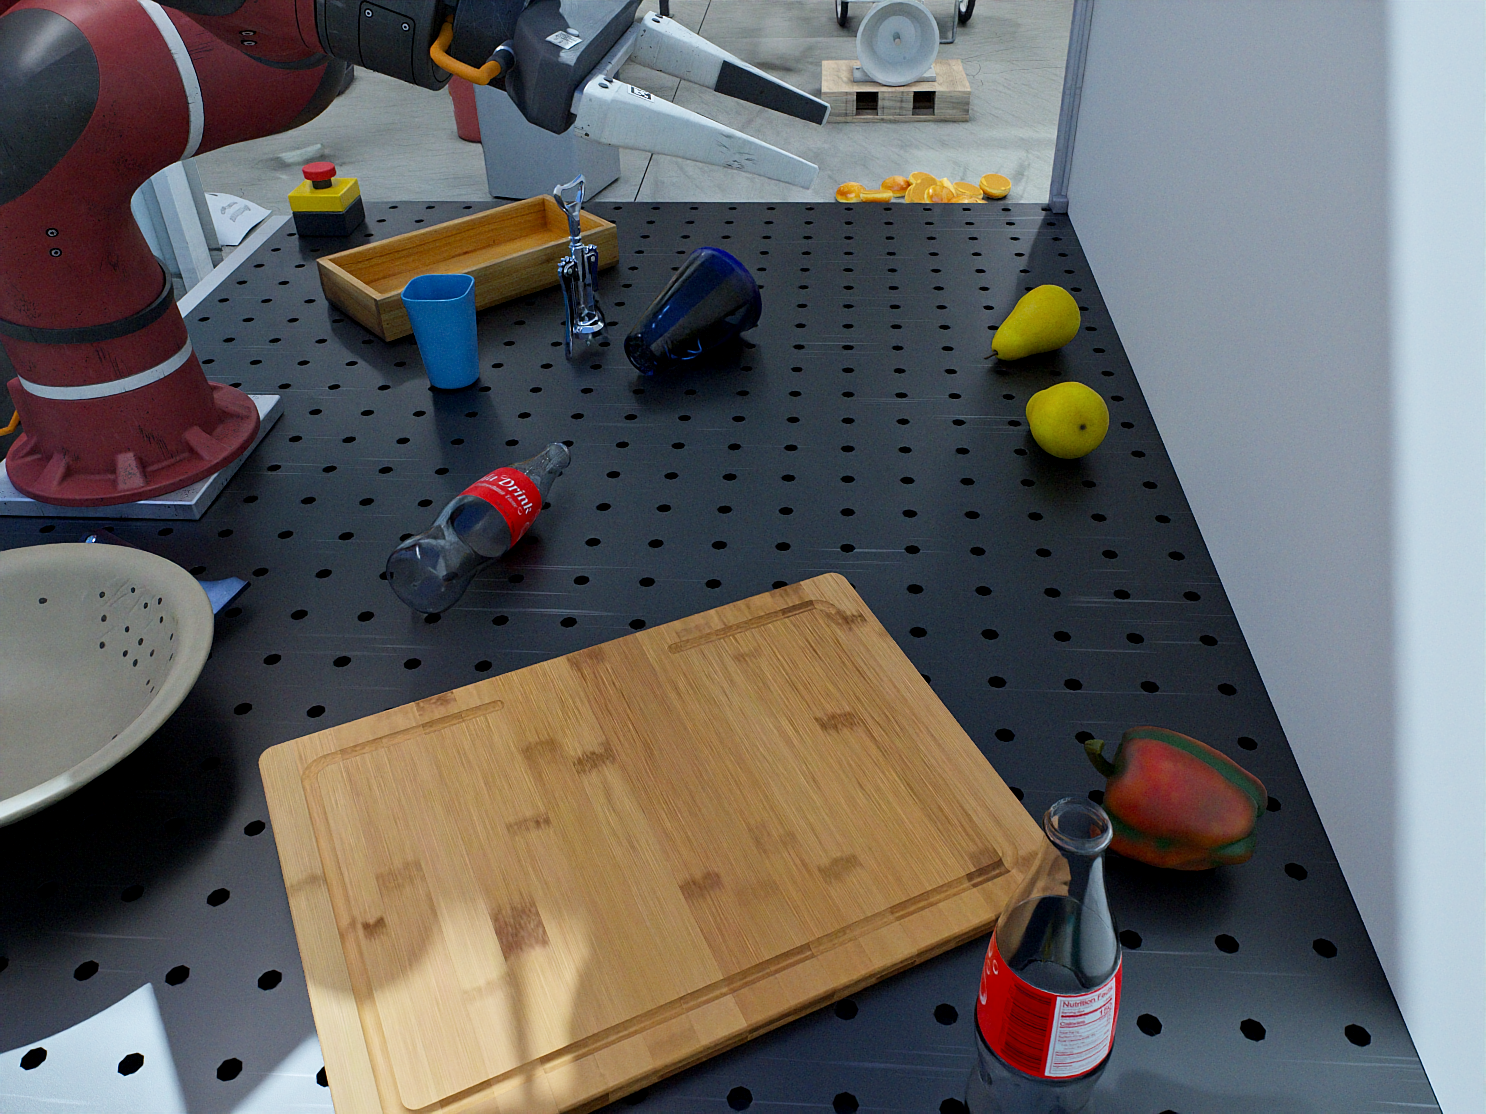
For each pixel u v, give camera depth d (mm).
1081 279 1365
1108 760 753
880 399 1143
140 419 992
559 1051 581
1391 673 624
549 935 626
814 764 715
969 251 1440
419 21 529
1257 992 617
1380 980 621
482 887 646
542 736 725
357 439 1103
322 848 664
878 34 4830
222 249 3491
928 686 765
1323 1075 580
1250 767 745
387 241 1364
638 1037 586
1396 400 626
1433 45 596
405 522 989
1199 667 822
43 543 975
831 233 1497
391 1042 581
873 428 1099
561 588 911
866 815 689
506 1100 562
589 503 1006
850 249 1453
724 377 1187
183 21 846
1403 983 603
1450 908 560
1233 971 628
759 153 530
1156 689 811
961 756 723
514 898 642
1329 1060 586
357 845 664
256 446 1096
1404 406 617
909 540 952
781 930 632
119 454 996
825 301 1330
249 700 816
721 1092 579
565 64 503
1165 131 1083
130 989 633
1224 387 902
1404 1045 592
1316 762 717
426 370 1171
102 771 658
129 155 853
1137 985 622
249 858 704
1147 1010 610
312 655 853
